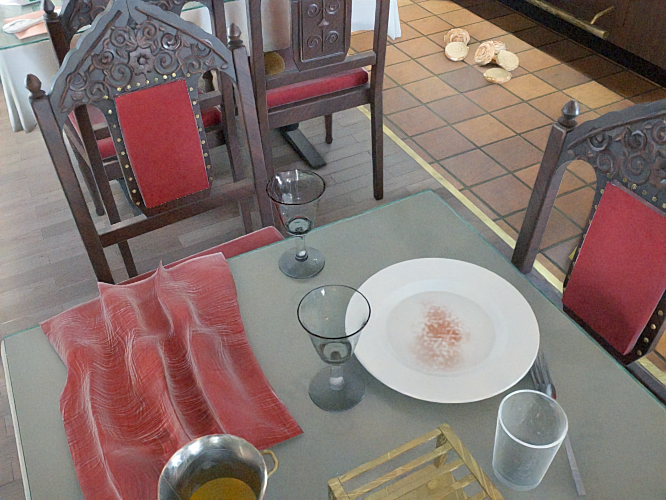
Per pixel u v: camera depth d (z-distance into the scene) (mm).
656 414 827
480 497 655
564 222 2270
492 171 2511
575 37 3342
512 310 933
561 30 3413
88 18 1531
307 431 822
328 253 1072
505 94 2959
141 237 2270
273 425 818
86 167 2219
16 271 2156
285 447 806
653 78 3002
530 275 1273
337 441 810
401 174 2511
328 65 1980
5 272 2154
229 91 1865
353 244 1087
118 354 909
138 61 1255
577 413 831
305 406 850
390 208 1157
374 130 2216
